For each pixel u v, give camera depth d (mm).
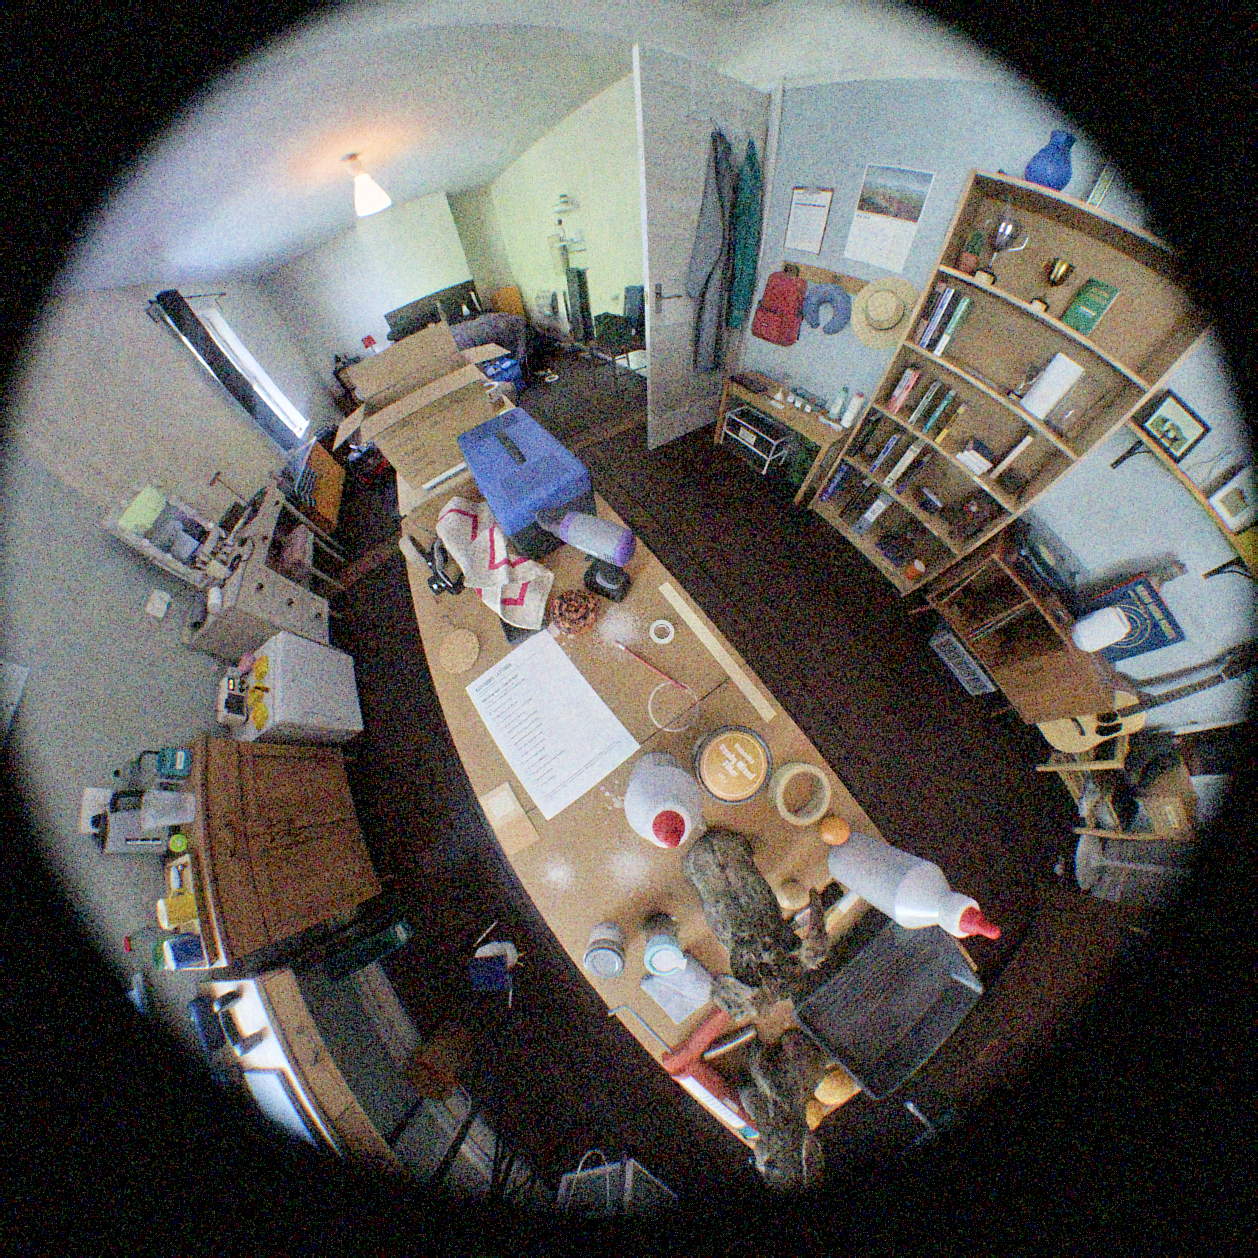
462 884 777
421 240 2191
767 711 446
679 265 990
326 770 809
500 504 496
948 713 905
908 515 1204
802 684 1105
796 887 272
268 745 618
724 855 293
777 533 1511
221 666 742
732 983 132
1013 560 594
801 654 1172
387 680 1251
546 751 444
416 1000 448
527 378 2873
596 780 416
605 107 725
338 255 1848
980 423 678
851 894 260
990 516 777
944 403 674
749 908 215
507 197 2104
